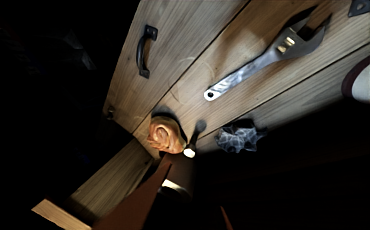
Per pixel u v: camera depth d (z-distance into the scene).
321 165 0.155
